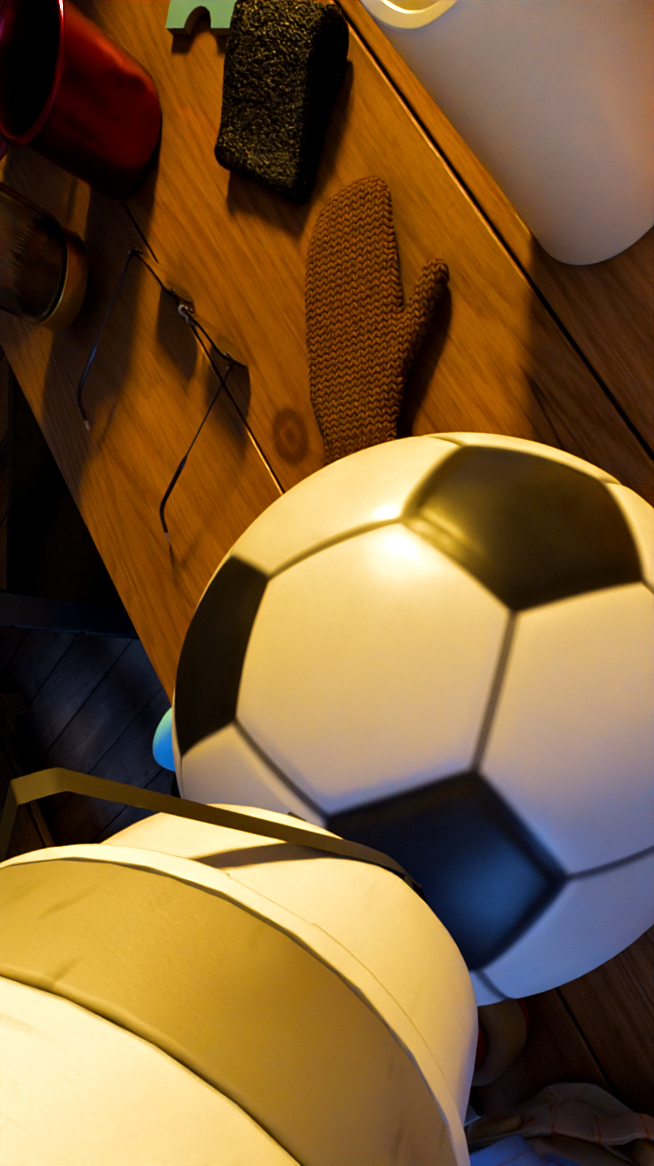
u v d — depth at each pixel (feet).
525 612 0.618
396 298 1.264
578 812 0.636
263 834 0.337
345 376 1.326
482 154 0.917
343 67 1.313
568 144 0.880
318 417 1.367
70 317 1.777
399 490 0.676
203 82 1.527
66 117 1.486
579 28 0.760
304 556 0.686
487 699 0.611
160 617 1.827
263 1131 0.167
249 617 0.703
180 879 0.233
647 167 0.961
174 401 1.700
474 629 0.612
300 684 0.651
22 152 1.929
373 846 0.654
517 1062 1.367
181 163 1.593
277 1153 0.165
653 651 0.644
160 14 1.576
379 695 0.622
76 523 4.974
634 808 0.654
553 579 0.626
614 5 0.769
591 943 0.738
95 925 0.199
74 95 1.465
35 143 1.530
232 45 1.363
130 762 5.989
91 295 1.832
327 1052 0.199
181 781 0.843
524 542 0.634
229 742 0.709
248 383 1.556
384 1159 0.192
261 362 1.527
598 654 0.622
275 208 1.456
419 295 1.234
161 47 1.586
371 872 0.377
